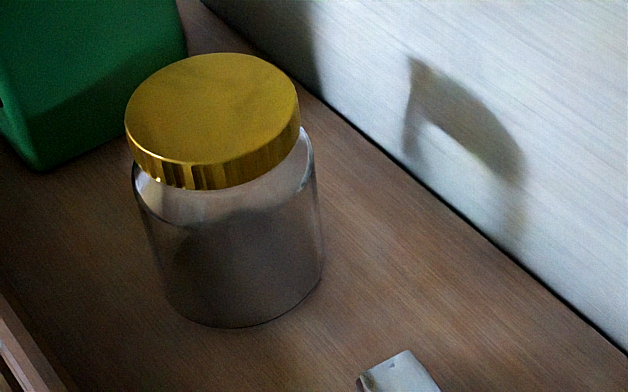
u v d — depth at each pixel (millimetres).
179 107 383
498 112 411
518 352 415
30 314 436
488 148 430
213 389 405
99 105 496
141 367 414
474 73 412
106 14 471
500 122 413
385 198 483
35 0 444
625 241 382
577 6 341
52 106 478
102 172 501
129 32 485
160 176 369
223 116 378
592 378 405
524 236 440
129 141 379
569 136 379
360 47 481
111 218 477
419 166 490
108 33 477
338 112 536
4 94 461
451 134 450
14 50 450
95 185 494
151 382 408
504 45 386
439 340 420
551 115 382
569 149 383
